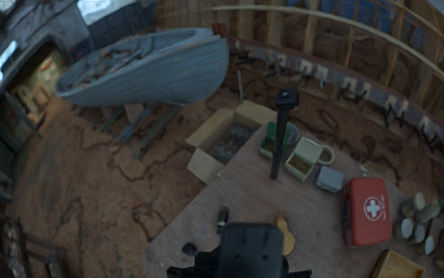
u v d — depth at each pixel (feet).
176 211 4.478
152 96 4.832
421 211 1.098
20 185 6.214
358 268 1.165
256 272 0.313
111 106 6.457
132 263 3.525
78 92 3.938
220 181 2.190
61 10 12.049
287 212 1.805
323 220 1.650
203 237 1.765
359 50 5.022
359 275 1.104
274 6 4.028
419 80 2.508
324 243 1.483
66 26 15.046
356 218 1.345
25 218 4.271
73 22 15.793
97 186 5.337
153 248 1.711
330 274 1.237
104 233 4.122
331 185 1.736
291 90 1.116
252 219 1.826
